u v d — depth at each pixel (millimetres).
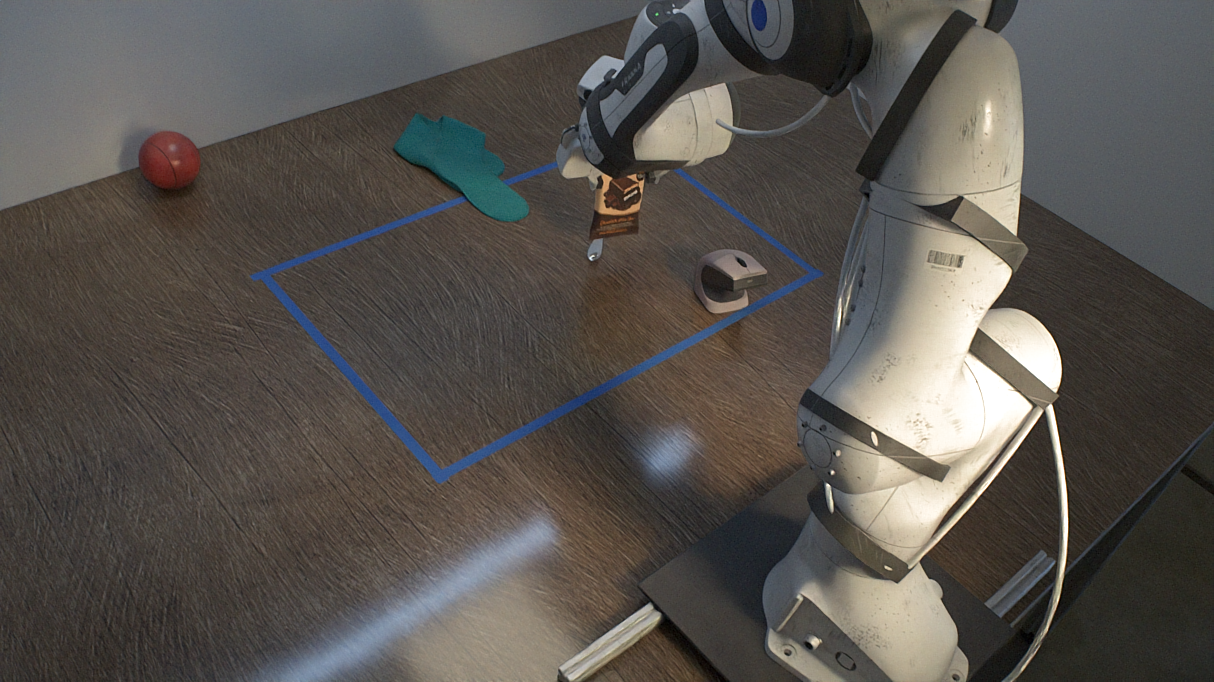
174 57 1471
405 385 1281
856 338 796
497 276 1449
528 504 1171
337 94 1702
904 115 711
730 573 1103
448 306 1393
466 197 1573
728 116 1121
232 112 1590
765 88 1918
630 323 1409
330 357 1301
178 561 1067
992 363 808
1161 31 1473
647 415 1290
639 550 1143
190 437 1185
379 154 1629
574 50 1941
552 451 1231
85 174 1488
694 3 941
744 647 1040
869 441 765
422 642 1033
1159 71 1498
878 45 724
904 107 709
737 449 1266
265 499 1136
